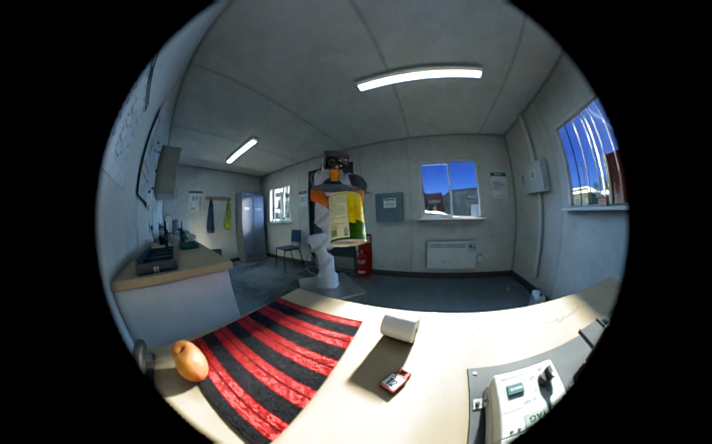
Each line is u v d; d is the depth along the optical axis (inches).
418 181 91.03
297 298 20.23
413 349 10.27
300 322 14.38
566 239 23.85
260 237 138.82
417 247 93.06
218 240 107.42
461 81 35.81
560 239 27.54
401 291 76.19
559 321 4.71
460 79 34.92
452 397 4.42
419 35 20.18
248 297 62.46
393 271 99.55
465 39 16.24
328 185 15.91
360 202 12.72
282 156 109.72
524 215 56.90
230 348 7.70
